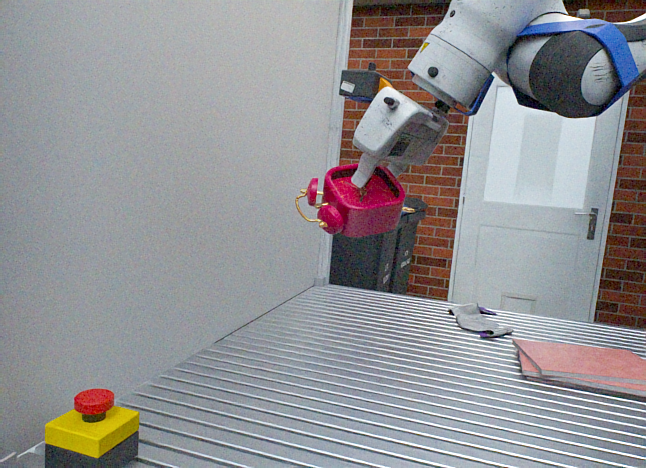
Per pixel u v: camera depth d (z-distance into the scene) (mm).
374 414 750
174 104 783
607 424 776
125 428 570
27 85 536
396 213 656
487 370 962
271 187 1169
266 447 640
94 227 653
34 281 574
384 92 588
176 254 836
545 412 801
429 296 3940
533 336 1207
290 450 637
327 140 1520
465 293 3847
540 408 820
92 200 644
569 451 687
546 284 3650
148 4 700
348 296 1456
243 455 618
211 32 856
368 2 3820
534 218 3633
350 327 1165
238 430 676
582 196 3530
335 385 850
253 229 1105
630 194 3414
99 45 624
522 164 3641
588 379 904
